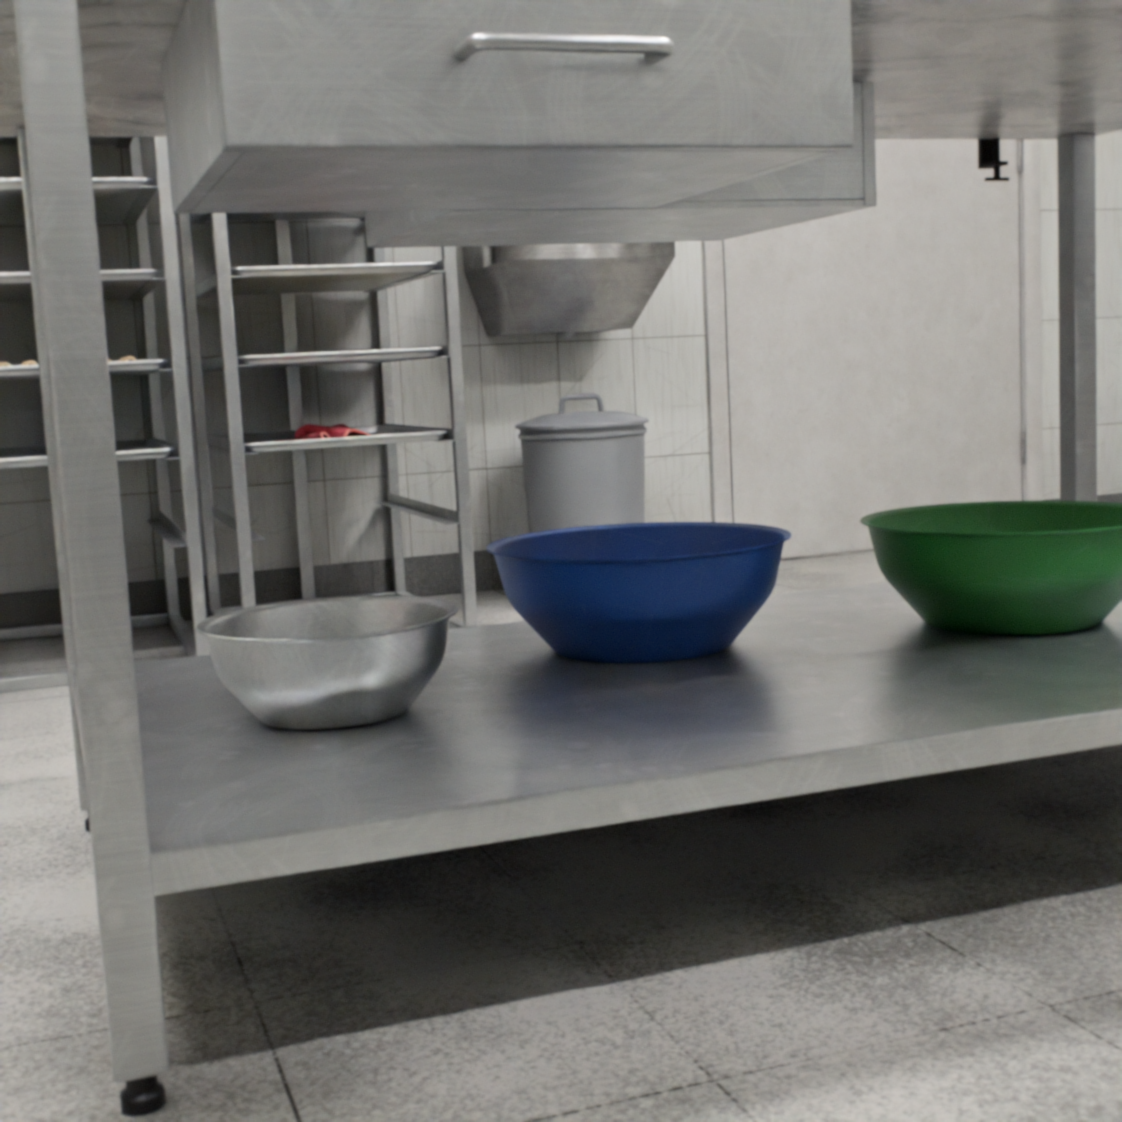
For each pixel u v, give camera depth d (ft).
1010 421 13.672
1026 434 13.705
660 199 4.990
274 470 11.493
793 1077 3.691
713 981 4.285
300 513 11.505
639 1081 3.710
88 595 3.480
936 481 13.476
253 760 4.422
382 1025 4.103
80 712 3.507
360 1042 4.005
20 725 8.051
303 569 11.556
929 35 4.812
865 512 13.265
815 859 5.278
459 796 3.939
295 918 4.954
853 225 12.937
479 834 3.880
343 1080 3.793
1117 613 6.102
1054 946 4.412
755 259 12.662
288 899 5.139
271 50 3.445
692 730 4.519
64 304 3.398
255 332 11.341
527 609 5.590
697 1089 3.654
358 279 10.042
